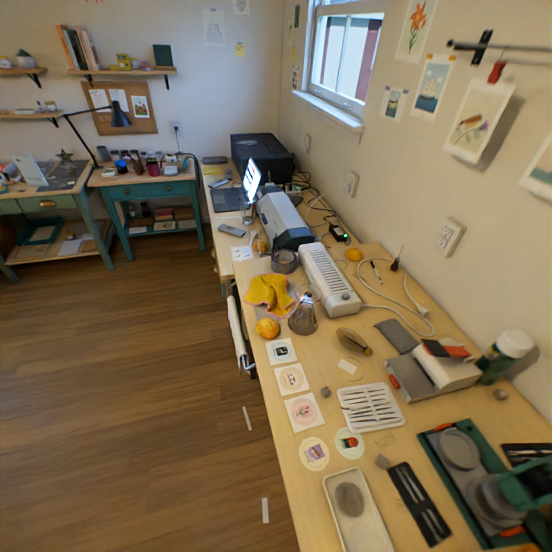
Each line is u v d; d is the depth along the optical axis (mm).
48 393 1605
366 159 1346
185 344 1880
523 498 475
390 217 1236
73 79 2011
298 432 690
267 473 1353
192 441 1445
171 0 1882
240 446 1436
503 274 795
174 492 1286
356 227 1524
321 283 1006
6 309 2055
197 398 1612
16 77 1929
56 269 2400
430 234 1030
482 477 595
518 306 768
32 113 1971
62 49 1899
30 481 1299
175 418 1527
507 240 771
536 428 717
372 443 677
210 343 1893
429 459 656
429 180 999
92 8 1814
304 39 1811
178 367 1753
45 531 1174
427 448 663
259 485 1317
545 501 451
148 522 1206
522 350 682
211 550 1149
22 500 1247
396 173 1158
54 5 1764
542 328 719
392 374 793
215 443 1442
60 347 1832
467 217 877
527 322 752
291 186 1850
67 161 2065
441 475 625
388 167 1201
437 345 714
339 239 1478
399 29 1032
